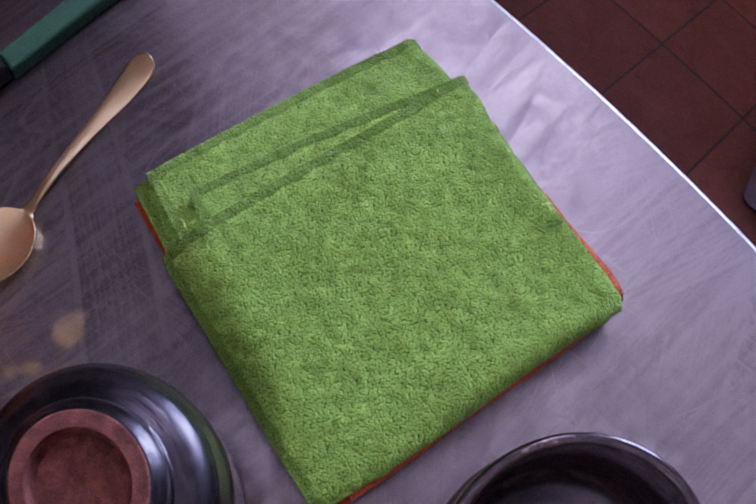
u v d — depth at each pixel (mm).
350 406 315
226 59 397
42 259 357
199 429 271
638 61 1459
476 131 360
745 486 319
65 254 358
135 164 375
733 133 1405
